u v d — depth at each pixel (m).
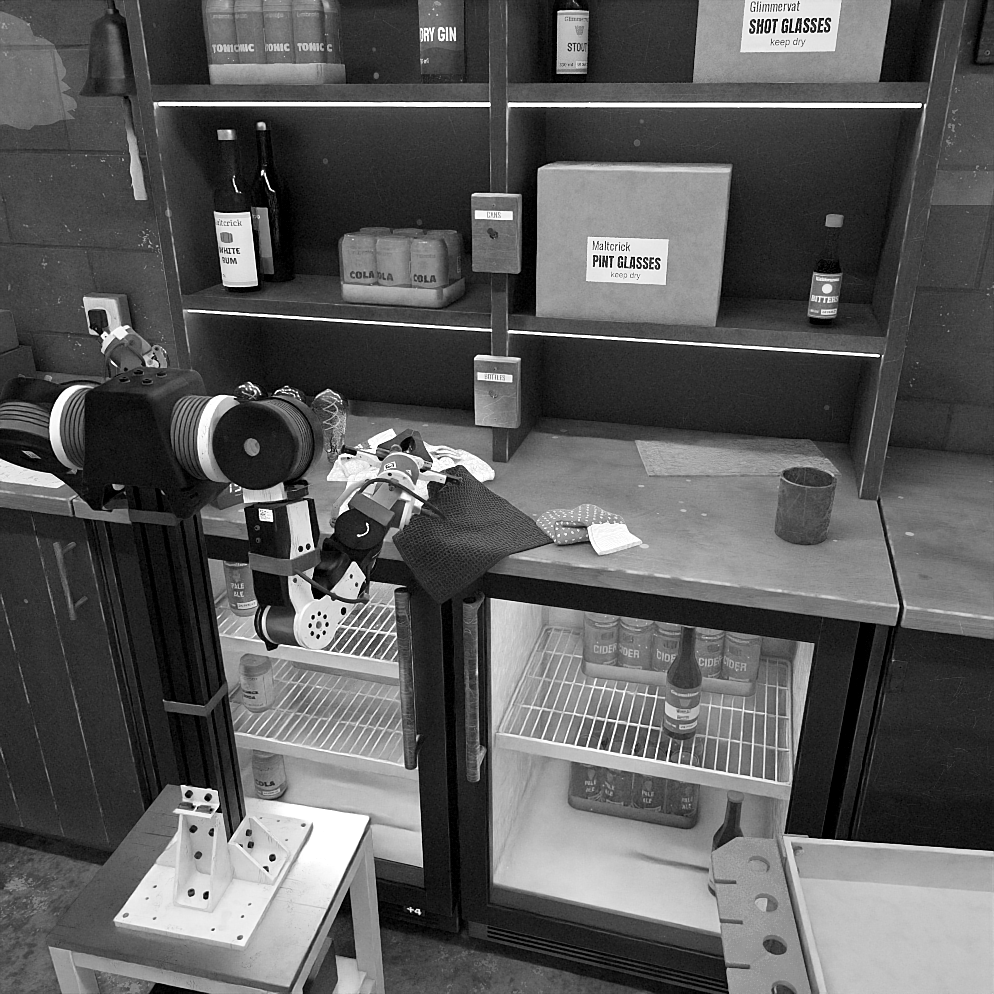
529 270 1.688
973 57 1.486
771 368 1.755
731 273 1.706
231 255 1.705
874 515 1.482
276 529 1.063
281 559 1.062
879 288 1.573
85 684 1.761
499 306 1.573
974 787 1.333
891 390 1.454
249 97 1.548
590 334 1.550
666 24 1.574
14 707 1.844
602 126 1.666
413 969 1.778
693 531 1.432
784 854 1.017
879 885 1.047
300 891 1.358
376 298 1.655
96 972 1.774
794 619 1.312
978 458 1.703
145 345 1.395
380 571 1.475
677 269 1.486
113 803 1.880
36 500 1.572
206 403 1.071
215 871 1.311
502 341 1.597
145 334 2.124
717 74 1.358
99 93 1.652
